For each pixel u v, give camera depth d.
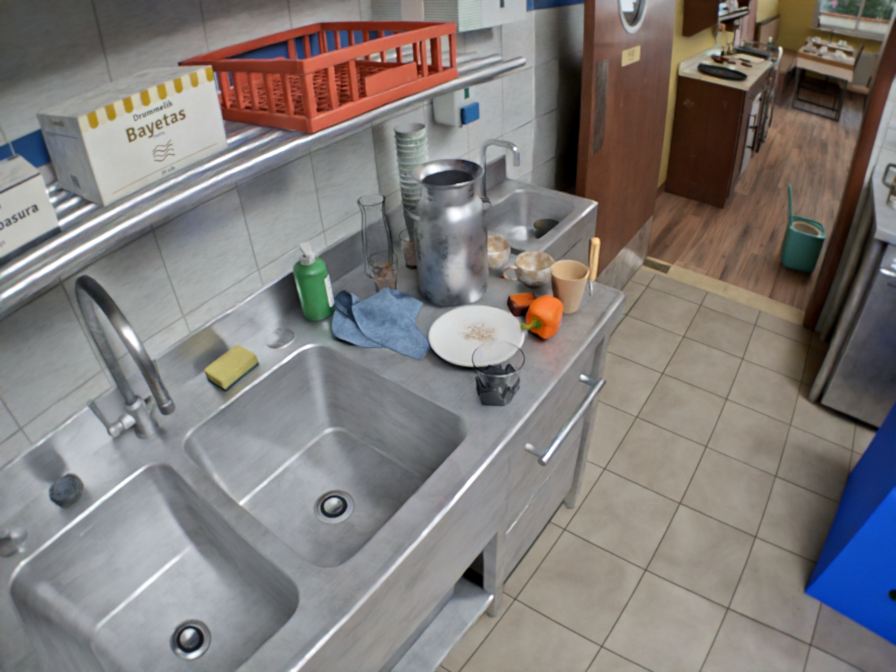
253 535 0.820
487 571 1.350
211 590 0.986
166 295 1.021
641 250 2.885
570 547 1.704
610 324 1.259
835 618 1.355
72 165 0.604
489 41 1.575
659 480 1.884
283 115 0.750
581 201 1.734
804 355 2.345
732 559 1.593
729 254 3.084
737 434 2.016
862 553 1.229
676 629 1.431
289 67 0.687
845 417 2.012
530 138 1.980
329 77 0.717
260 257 1.190
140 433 0.983
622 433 2.075
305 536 1.095
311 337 1.217
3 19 0.599
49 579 0.794
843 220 2.115
